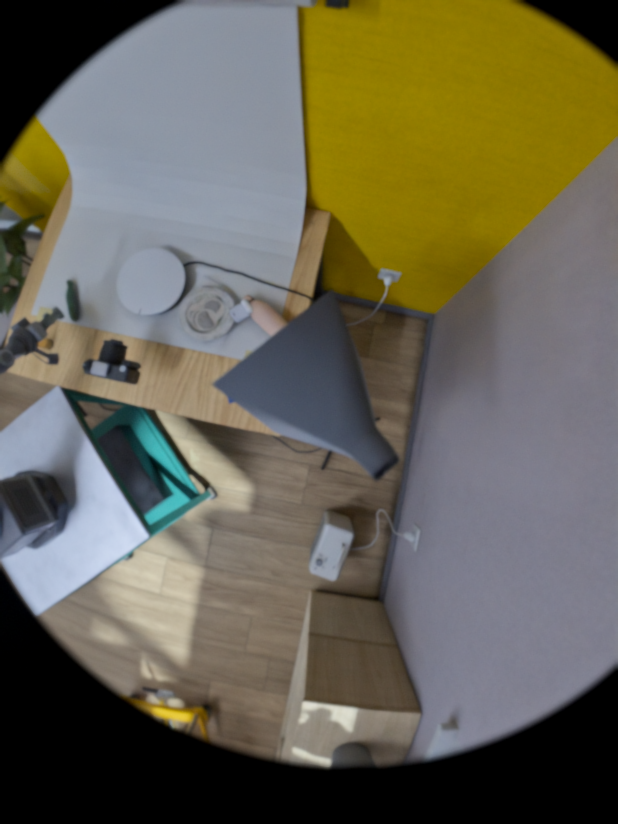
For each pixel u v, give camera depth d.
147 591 1.511
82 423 0.981
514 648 0.587
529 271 0.873
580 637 0.446
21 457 0.930
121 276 0.936
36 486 0.862
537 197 0.812
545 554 0.587
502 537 0.741
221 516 1.595
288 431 0.622
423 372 1.700
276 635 1.527
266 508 1.616
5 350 0.676
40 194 1.208
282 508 1.622
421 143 0.733
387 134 0.728
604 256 0.593
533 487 0.676
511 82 0.543
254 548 1.584
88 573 0.898
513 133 0.650
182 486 1.396
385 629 1.293
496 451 0.860
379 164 0.825
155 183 0.965
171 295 0.939
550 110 0.575
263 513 1.612
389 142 0.750
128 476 1.290
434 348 1.628
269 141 0.787
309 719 0.820
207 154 0.861
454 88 0.584
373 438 0.521
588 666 0.404
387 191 0.920
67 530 0.911
